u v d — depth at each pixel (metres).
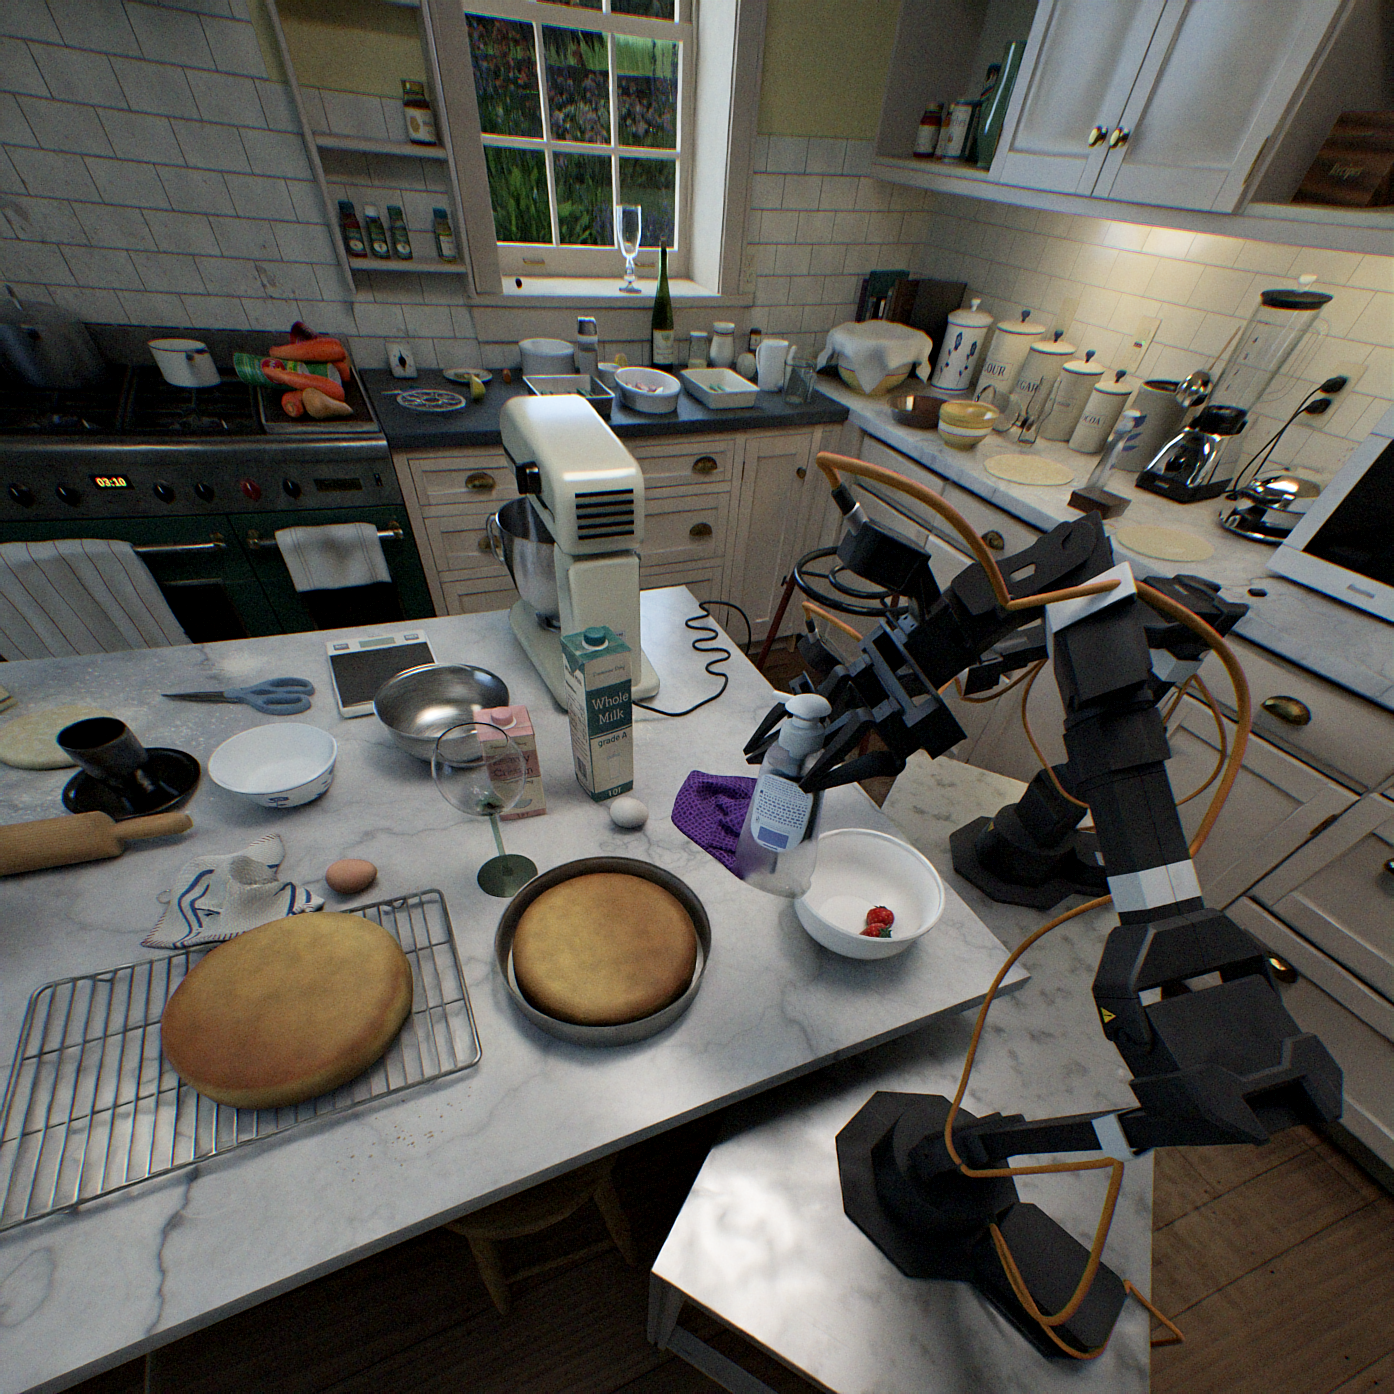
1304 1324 1.379
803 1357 0.634
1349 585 1.405
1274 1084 0.362
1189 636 0.724
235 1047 0.591
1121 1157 0.436
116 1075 0.614
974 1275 0.680
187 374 1.881
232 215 1.891
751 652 2.985
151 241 1.874
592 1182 0.855
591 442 0.854
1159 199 1.615
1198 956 0.382
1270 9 1.403
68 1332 0.510
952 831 1.132
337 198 1.935
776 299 2.506
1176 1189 1.531
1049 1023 0.891
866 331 2.386
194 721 0.983
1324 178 1.445
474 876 0.819
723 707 1.094
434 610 2.276
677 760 0.995
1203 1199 1.521
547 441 0.843
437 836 0.861
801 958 0.765
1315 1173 1.579
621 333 2.376
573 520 0.838
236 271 1.960
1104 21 1.646
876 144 2.306
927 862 0.760
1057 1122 0.511
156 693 1.020
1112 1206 0.441
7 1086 0.605
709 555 2.484
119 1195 0.569
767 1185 0.732
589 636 0.757
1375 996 1.412
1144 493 1.850
